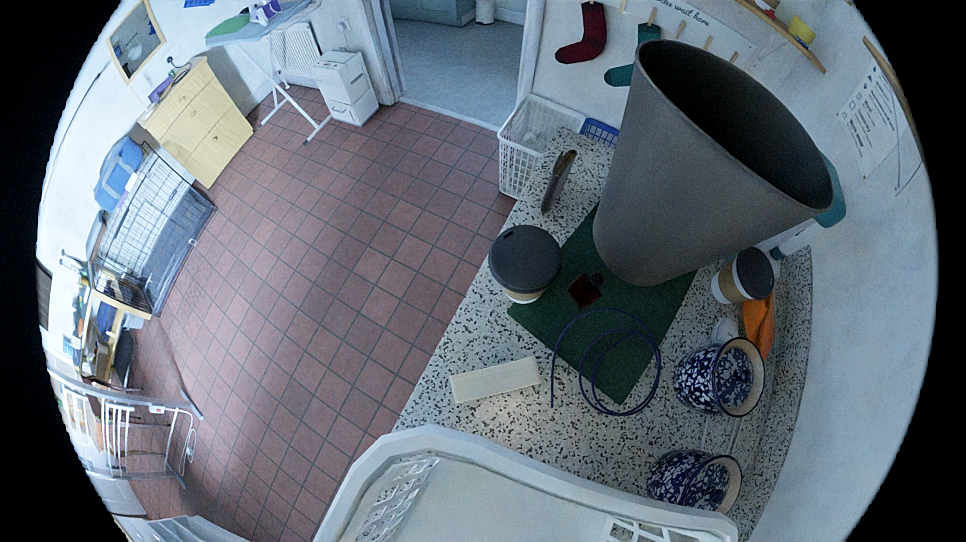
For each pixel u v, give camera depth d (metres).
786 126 0.224
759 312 0.362
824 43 0.284
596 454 0.360
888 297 0.156
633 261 0.381
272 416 1.126
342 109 1.604
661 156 0.226
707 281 0.453
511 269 0.345
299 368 1.219
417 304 1.345
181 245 1.370
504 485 0.344
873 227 0.217
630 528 0.267
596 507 0.164
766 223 0.199
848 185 0.298
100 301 0.856
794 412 0.301
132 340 1.126
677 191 0.236
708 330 0.422
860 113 0.217
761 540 0.195
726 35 0.591
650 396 0.388
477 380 0.318
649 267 0.369
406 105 1.797
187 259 1.394
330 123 1.752
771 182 0.273
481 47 2.067
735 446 0.349
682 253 0.304
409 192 1.550
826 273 0.346
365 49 1.406
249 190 1.569
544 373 0.402
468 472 0.350
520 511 0.330
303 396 1.174
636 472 0.348
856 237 0.268
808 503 0.156
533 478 0.170
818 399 0.265
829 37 0.244
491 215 1.508
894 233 0.150
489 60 1.995
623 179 0.302
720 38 0.615
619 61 0.933
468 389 0.314
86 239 0.695
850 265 0.278
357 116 1.627
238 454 1.029
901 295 0.118
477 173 1.598
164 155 1.265
